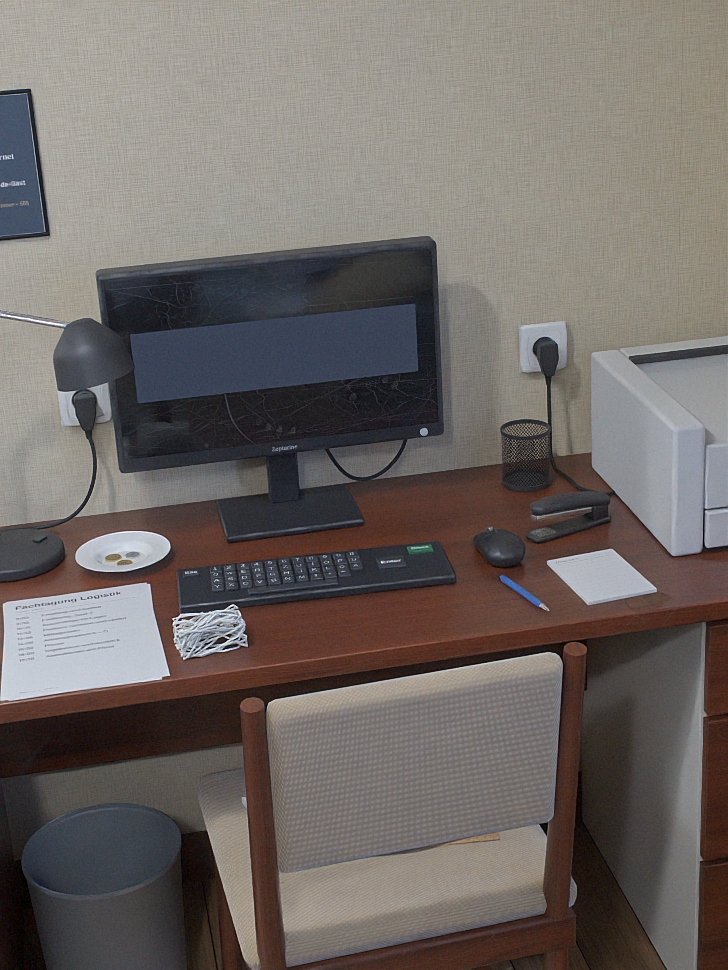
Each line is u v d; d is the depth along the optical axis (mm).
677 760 2493
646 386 2497
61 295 2543
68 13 2395
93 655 2220
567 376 2761
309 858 1978
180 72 2456
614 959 2707
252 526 2570
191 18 2431
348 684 2834
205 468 2693
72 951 2508
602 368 2618
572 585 2327
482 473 2754
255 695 2807
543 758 1992
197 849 2949
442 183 2597
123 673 2168
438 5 2495
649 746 2620
